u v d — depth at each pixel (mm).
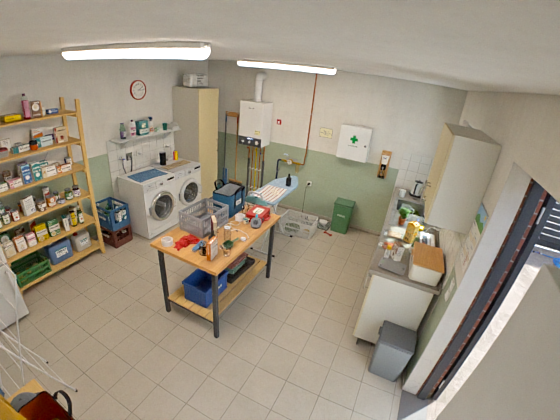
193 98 4335
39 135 2765
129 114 3879
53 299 2835
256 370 2449
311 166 4892
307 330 2914
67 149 3184
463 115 3441
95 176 3666
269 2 407
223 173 5672
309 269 3842
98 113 3443
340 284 3618
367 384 2396
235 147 5414
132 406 2006
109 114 3592
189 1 426
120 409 1966
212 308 2777
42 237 2910
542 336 532
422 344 2250
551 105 1074
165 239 2576
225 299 2905
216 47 1553
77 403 1930
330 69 2982
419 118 3894
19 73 2448
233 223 3011
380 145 4274
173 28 779
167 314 2908
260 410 2124
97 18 577
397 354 2274
